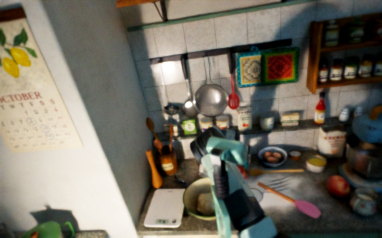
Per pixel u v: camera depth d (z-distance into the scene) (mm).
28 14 649
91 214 1054
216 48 1181
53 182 975
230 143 558
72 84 743
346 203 1008
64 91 757
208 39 1163
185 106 1313
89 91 820
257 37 1137
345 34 1060
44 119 815
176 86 1303
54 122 817
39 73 730
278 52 1121
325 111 1290
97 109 860
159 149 1261
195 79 1272
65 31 722
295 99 1273
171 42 1188
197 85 1288
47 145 873
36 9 640
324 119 1299
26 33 672
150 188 1280
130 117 1147
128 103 1139
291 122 1287
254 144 1355
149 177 1330
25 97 778
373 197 923
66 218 1087
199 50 1194
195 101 1267
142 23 1164
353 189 1064
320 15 1065
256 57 1150
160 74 1278
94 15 901
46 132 843
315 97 1256
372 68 1155
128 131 1109
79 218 1077
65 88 752
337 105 1266
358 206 924
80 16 809
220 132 852
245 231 594
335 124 1242
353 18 1047
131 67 1218
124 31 1172
